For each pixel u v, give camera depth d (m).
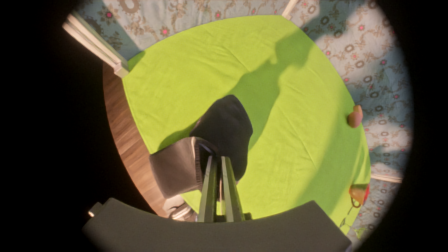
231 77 0.189
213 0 0.165
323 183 0.167
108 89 0.757
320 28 0.255
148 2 0.092
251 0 0.207
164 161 0.120
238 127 0.121
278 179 0.156
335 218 0.141
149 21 0.128
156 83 0.163
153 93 0.158
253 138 0.168
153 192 0.637
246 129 0.132
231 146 0.098
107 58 0.105
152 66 0.170
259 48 0.226
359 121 0.186
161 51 0.182
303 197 0.152
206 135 0.101
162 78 0.168
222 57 0.199
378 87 0.147
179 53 0.187
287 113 0.191
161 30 0.166
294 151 0.174
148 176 0.668
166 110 0.156
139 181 0.635
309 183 0.162
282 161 0.165
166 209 0.498
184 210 0.411
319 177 0.169
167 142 0.144
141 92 0.155
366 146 0.254
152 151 0.136
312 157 0.178
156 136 0.143
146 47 0.175
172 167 0.122
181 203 0.534
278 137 0.175
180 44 0.193
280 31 0.278
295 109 0.197
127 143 0.695
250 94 0.187
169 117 0.154
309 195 0.155
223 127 0.108
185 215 0.388
